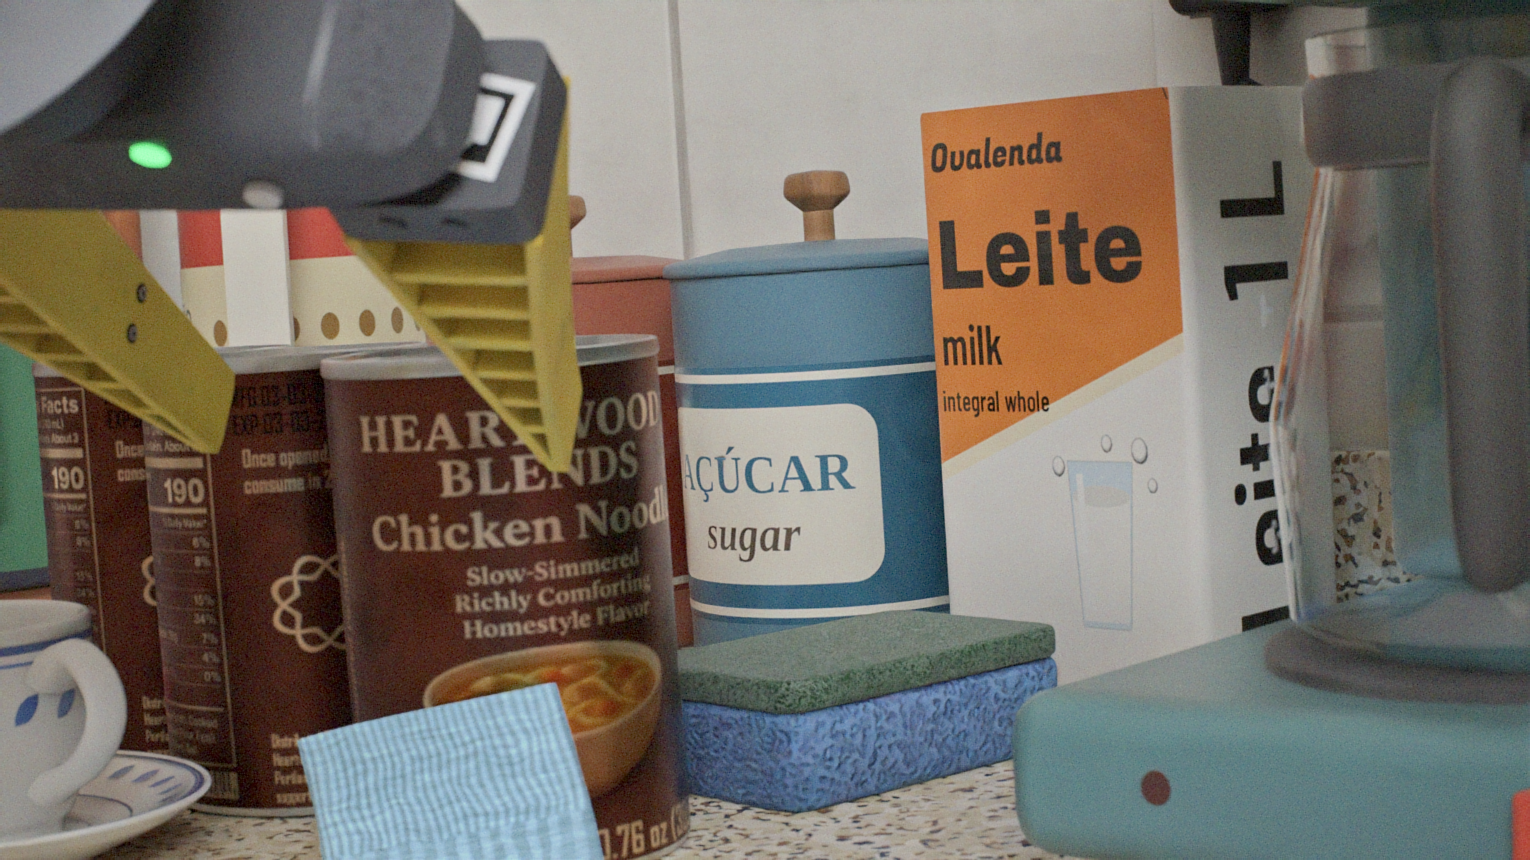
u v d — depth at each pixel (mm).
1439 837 430
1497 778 422
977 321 702
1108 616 676
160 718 678
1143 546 664
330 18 360
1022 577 698
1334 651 495
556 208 404
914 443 751
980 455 706
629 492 542
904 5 868
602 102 964
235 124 353
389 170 362
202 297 926
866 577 748
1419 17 587
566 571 532
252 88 353
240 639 611
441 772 528
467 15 372
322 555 611
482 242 384
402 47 361
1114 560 672
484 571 528
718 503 763
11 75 302
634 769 543
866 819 577
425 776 529
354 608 546
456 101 365
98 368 478
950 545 718
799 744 585
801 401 745
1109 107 659
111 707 542
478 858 526
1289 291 675
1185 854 470
